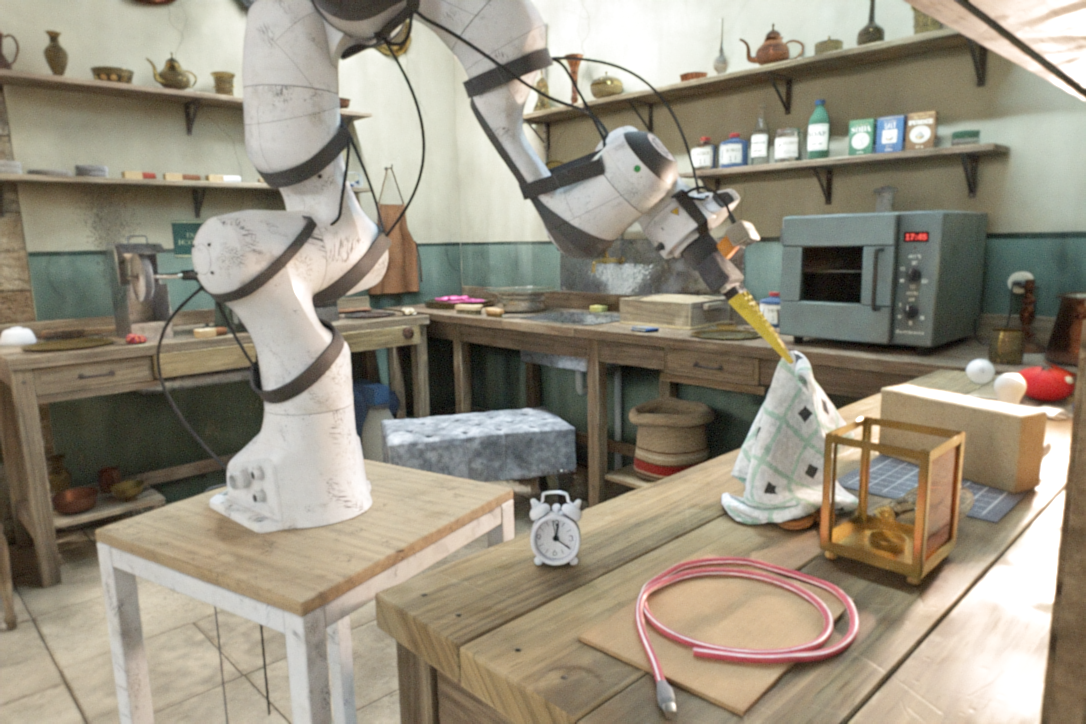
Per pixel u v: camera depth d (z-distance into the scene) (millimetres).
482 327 3553
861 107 2684
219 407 3602
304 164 843
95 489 2887
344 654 1253
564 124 3761
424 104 4229
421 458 2962
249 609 761
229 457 3602
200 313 3472
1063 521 267
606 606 741
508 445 3063
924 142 2464
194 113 3283
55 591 2638
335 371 905
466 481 1059
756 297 3096
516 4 830
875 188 2686
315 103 837
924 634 680
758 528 930
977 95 2412
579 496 3501
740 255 3114
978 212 2317
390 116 4084
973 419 1065
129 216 3236
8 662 2191
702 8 3101
